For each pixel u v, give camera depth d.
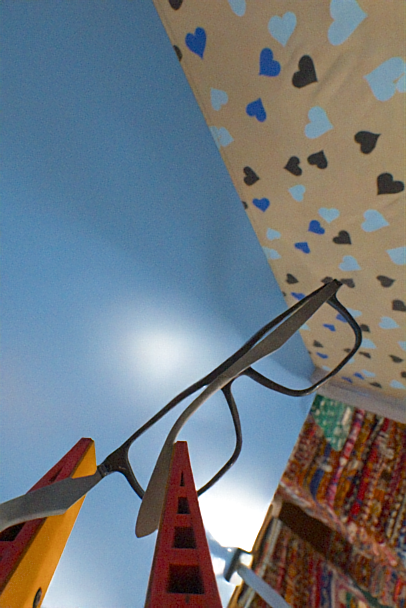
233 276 0.512
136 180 0.357
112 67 0.320
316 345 0.728
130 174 0.350
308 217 0.455
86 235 0.321
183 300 0.435
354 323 0.151
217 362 0.509
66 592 0.355
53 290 0.304
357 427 1.392
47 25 0.272
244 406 0.586
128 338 0.375
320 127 0.349
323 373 0.794
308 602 1.525
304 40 0.296
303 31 0.292
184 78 0.389
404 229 0.387
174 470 0.096
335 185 0.393
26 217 0.279
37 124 0.276
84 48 0.297
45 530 0.079
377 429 1.366
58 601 0.349
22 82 0.264
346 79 0.302
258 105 0.369
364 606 1.599
